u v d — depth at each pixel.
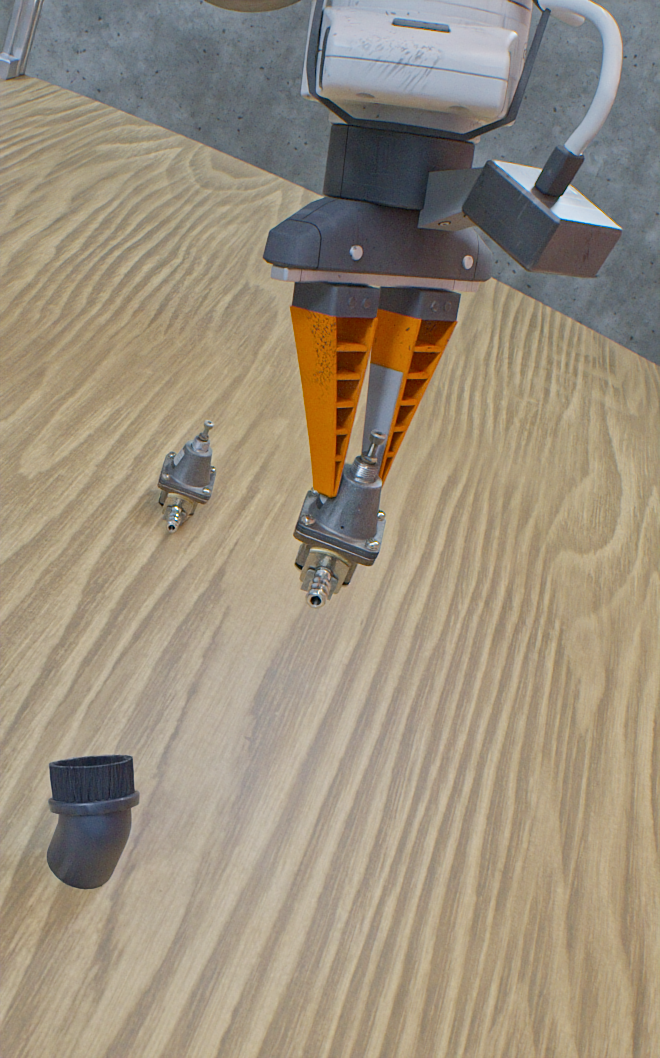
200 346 1.034
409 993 0.616
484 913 0.670
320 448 0.492
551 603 0.920
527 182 0.377
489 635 0.860
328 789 0.700
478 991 0.630
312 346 0.462
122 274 1.092
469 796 0.733
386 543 0.901
